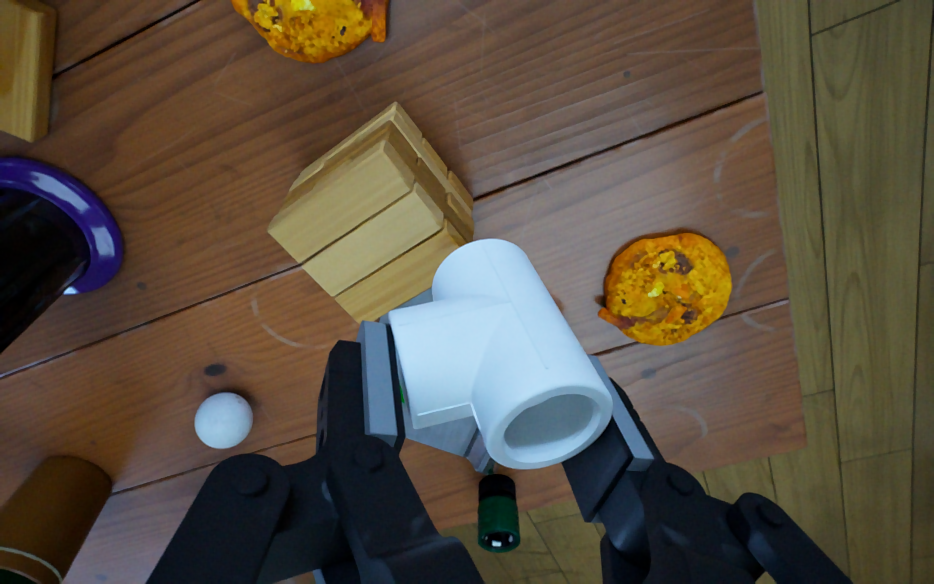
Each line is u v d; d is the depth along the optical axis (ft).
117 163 1.142
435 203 0.960
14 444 1.653
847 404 4.889
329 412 0.359
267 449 1.645
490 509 1.578
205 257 1.266
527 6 0.959
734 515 0.378
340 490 0.294
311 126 1.089
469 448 1.538
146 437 1.623
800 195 3.789
